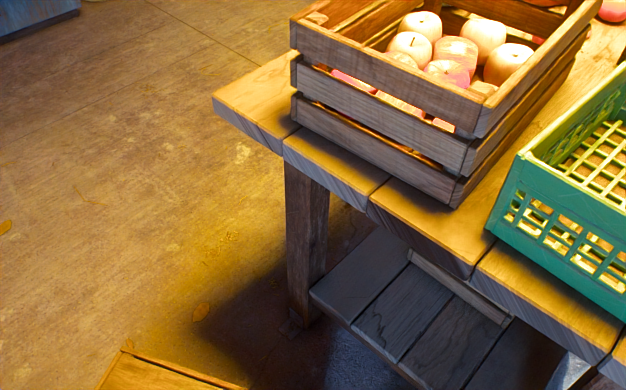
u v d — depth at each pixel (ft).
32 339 4.366
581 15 2.154
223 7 8.433
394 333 3.706
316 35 2.025
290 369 4.246
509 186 1.832
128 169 5.797
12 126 6.251
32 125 6.274
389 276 4.041
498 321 3.730
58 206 5.393
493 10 2.749
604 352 1.710
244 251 5.058
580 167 2.307
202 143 6.131
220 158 5.961
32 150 5.969
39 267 4.866
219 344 4.380
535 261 1.930
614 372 1.728
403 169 2.152
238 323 4.521
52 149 5.990
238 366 4.252
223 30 7.932
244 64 7.306
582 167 2.308
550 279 1.889
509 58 2.450
